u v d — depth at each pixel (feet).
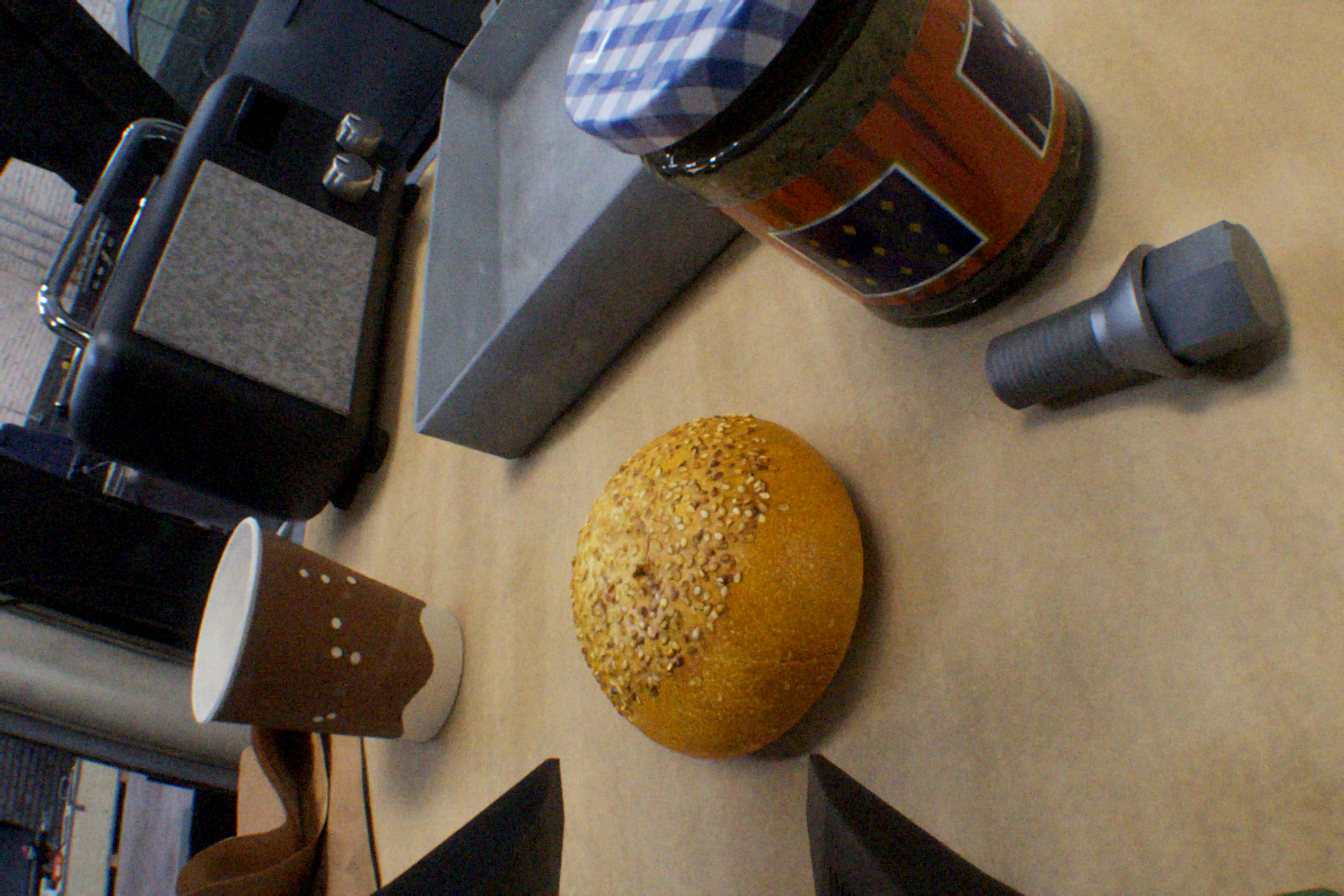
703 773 0.651
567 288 0.853
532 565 0.944
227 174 1.428
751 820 0.599
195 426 1.231
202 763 2.573
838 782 0.353
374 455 1.422
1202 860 0.368
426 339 1.069
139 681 2.533
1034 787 0.454
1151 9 0.555
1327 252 0.415
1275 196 0.448
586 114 0.493
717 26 0.408
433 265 1.162
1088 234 0.548
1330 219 0.417
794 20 0.411
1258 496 0.412
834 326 0.709
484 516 1.071
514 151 1.423
